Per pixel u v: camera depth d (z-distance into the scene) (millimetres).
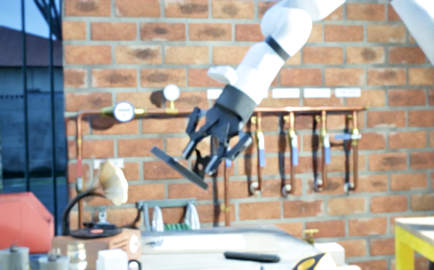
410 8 1375
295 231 2945
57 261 956
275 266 1218
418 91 3064
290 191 2855
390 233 3051
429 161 3083
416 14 1368
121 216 2771
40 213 1579
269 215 2915
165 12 2798
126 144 2772
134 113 2638
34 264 1308
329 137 2972
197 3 2827
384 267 3042
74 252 1152
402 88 3051
